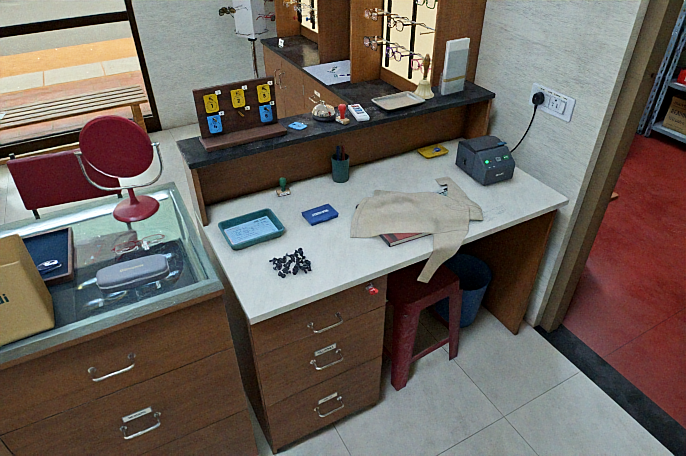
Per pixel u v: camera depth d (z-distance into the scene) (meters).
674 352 2.069
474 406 1.868
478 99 1.832
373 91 2.484
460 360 2.050
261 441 1.754
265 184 1.730
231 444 1.515
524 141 1.915
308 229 1.543
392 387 1.942
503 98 1.948
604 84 1.534
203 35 3.700
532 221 1.857
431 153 1.957
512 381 1.961
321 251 1.452
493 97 1.866
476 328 2.195
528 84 1.812
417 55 2.188
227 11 3.270
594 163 1.695
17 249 0.998
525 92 1.837
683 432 1.762
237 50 3.890
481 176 1.737
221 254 1.442
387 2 2.284
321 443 1.748
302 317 1.354
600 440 1.744
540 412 1.843
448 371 2.004
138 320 1.065
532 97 1.769
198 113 1.452
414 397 1.904
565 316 2.251
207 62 3.825
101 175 1.929
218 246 1.473
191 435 1.394
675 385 1.931
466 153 1.786
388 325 2.213
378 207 1.606
